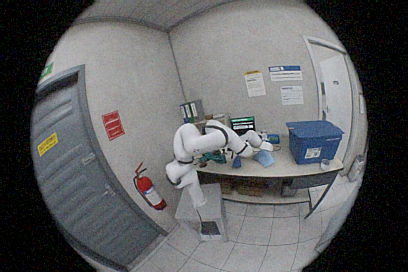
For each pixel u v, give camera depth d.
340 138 0.234
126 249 0.471
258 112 1.082
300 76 0.636
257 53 0.797
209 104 1.356
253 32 0.679
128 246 0.519
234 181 1.410
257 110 1.079
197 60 1.166
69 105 0.338
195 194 0.625
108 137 0.627
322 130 0.391
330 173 0.285
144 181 0.745
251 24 0.626
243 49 0.850
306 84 0.628
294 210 0.720
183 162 0.492
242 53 0.880
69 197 0.230
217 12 0.690
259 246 0.539
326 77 0.685
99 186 0.553
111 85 0.620
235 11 0.591
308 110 0.721
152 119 1.025
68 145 0.345
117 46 0.557
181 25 0.980
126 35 0.590
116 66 0.620
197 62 1.179
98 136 0.552
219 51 0.988
